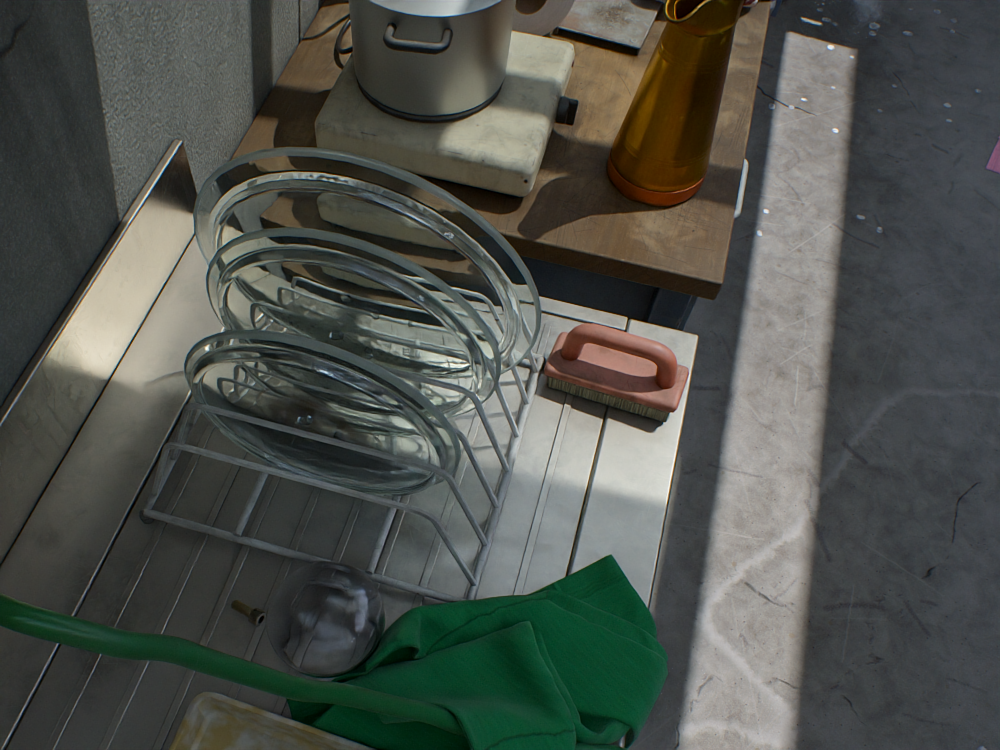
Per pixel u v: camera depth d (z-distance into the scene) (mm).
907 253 2184
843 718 1619
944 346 2042
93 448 863
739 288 2122
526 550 815
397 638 713
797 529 1807
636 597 780
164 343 926
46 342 788
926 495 1849
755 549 1784
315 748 724
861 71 2528
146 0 806
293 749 724
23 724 737
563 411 891
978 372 2007
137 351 921
